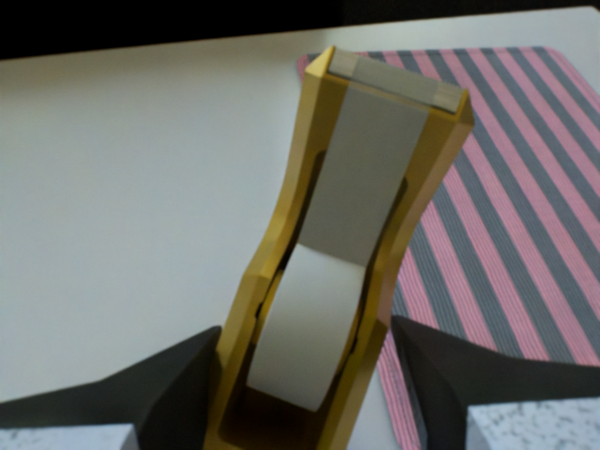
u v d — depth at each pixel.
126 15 0.389
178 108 0.318
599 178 0.305
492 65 0.378
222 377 0.105
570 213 0.283
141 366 0.092
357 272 0.102
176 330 0.220
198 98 0.326
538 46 0.403
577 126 0.337
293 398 0.099
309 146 0.106
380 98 0.091
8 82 0.321
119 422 0.068
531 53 0.394
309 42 0.382
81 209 0.259
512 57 0.388
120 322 0.220
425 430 0.089
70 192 0.266
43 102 0.311
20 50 0.376
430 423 0.086
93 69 0.338
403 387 0.209
